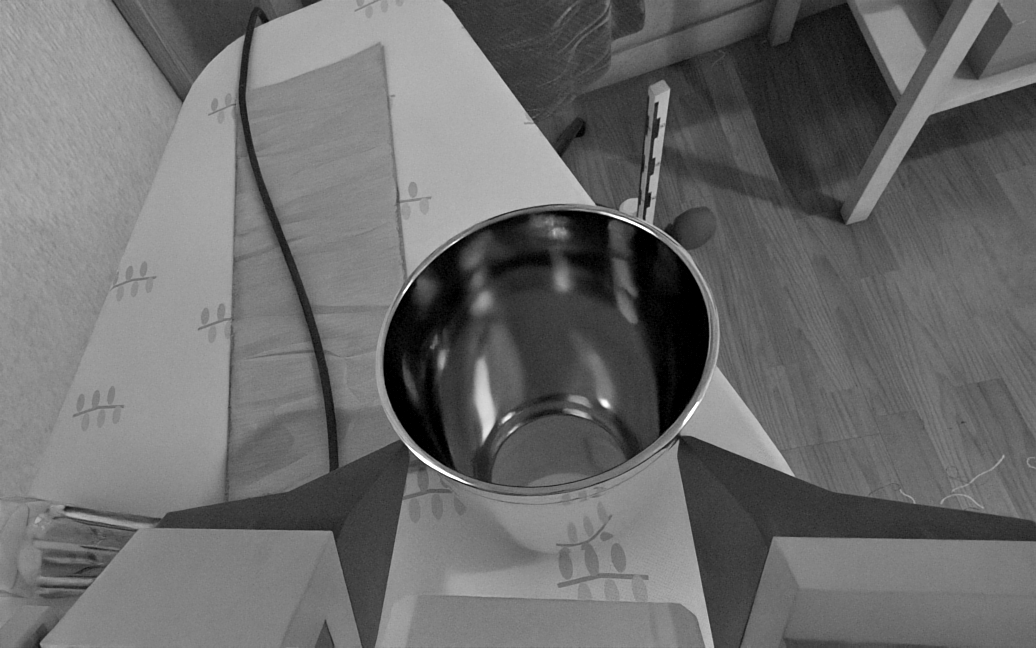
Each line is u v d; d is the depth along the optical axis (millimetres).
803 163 1244
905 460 1012
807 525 94
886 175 1071
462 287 169
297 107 346
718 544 115
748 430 219
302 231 313
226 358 299
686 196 1294
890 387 1056
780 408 1095
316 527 108
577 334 195
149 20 603
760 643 94
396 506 148
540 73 942
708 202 1275
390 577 238
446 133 308
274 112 350
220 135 358
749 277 1194
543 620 65
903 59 1017
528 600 67
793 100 1299
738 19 1345
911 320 1084
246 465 273
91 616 91
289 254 304
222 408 289
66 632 89
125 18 600
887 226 1153
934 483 990
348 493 121
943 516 92
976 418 1005
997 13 915
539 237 159
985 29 938
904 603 79
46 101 474
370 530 125
